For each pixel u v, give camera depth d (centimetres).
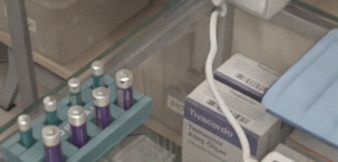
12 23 116.3
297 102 68.8
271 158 64.5
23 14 116.0
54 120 66.8
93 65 69.0
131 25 175.5
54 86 180.6
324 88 70.6
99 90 65.5
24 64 121.6
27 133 64.5
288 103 68.9
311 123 67.6
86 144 65.5
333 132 66.7
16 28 116.8
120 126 67.3
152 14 178.6
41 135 66.3
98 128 66.9
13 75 191.3
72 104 68.7
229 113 70.4
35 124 67.3
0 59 214.3
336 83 70.8
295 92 69.7
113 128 66.9
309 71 72.0
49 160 63.5
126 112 68.4
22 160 64.2
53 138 61.7
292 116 68.5
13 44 119.2
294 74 72.0
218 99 71.8
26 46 119.5
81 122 63.9
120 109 68.7
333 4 119.4
